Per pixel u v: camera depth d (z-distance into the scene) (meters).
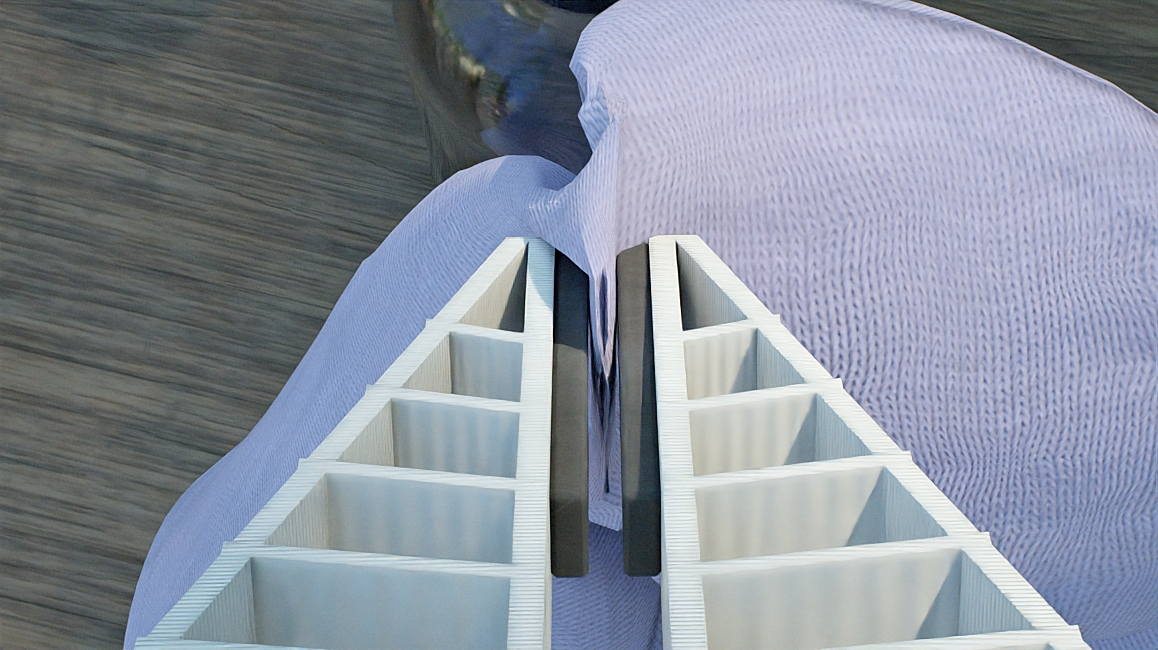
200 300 0.324
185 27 0.332
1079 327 0.190
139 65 0.331
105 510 0.319
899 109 0.182
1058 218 0.187
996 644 0.127
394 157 0.328
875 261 0.183
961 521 0.138
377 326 0.211
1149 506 0.202
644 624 0.207
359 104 0.330
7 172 0.329
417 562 0.135
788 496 0.143
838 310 0.184
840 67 0.182
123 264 0.326
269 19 0.332
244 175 0.328
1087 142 0.187
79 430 0.321
